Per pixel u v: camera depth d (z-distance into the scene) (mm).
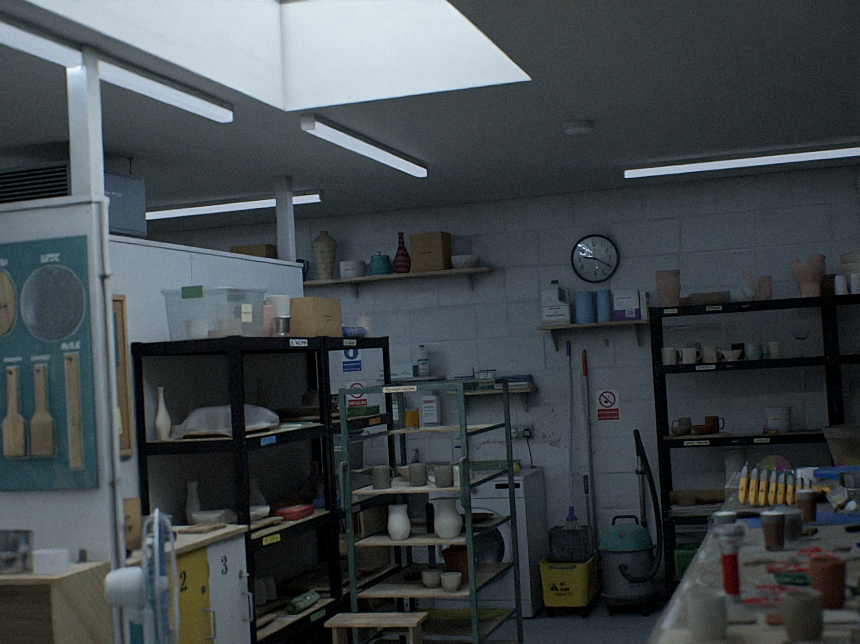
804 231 7368
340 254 8257
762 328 7434
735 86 4871
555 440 7806
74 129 3694
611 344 7707
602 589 7698
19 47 3453
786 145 6410
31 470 3697
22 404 3710
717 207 7527
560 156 6356
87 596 3506
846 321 7289
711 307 7079
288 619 5037
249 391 5794
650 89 4840
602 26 3861
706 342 7533
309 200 7021
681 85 4798
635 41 4072
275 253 8385
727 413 7487
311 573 5974
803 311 7364
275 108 4786
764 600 2956
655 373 7168
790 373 7380
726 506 4881
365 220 8209
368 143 5516
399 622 5009
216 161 5895
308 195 7023
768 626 2714
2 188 5224
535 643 6613
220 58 4325
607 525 7695
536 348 7848
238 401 4655
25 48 3468
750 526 4286
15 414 3698
